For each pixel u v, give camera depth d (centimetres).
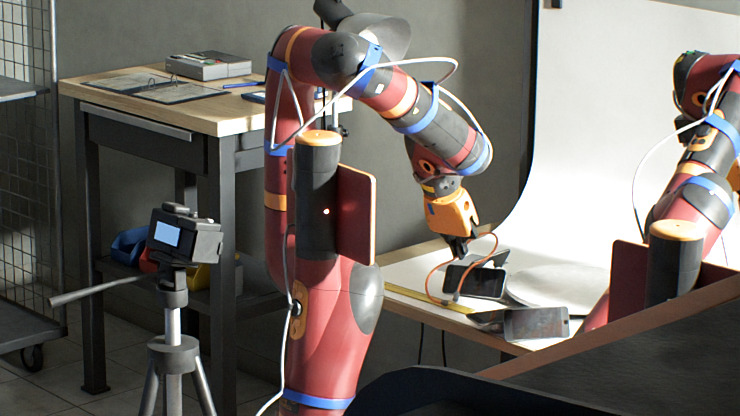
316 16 463.0
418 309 351.3
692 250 237.5
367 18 386.0
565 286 355.4
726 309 41.5
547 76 396.3
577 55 387.8
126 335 551.9
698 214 277.0
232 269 445.3
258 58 485.7
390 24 394.0
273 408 493.0
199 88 462.7
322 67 295.8
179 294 280.0
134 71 489.1
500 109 417.9
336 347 299.3
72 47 557.9
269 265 317.5
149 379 282.9
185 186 508.5
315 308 298.4
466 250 352.2
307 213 294.3
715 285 71.1
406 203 450.8
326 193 293.0
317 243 295.5
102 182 560.0
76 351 538.1
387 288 363.1
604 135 386.5
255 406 494.5
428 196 341.0
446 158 317.3
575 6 385.1
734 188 329.0
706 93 318.9
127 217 552.8
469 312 348.1
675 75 323.3
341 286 300.7
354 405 38.9
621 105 380.8
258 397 501.1
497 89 417.2
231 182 438.1
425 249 390.7
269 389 507.0
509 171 419.8
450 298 357.5
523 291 352.5
